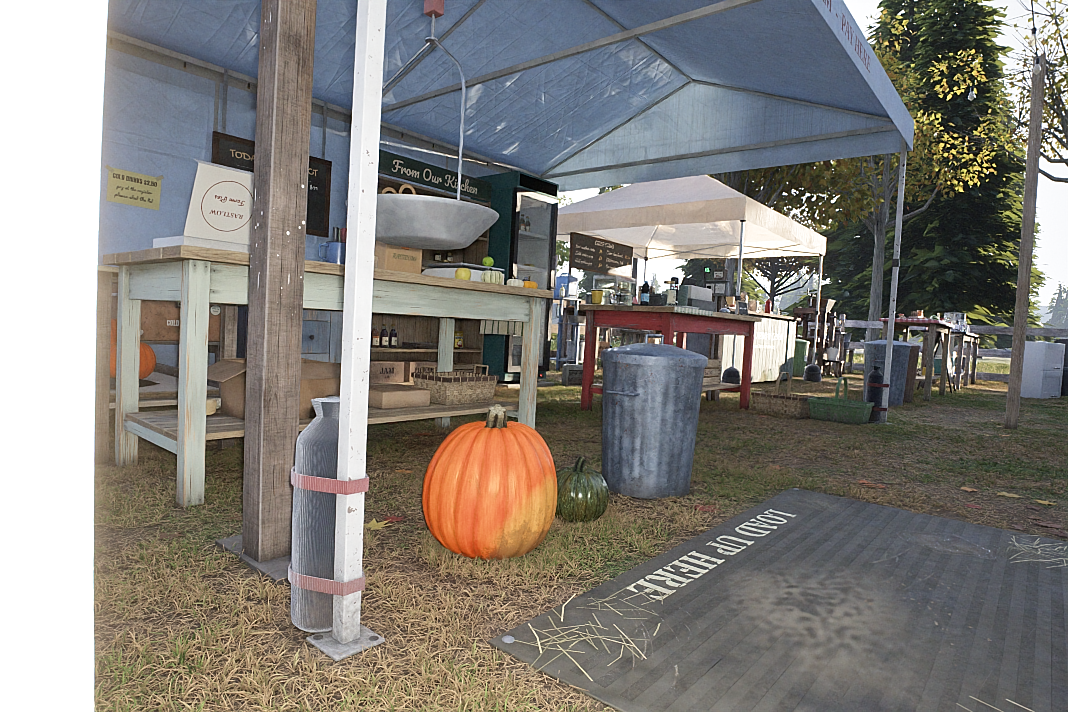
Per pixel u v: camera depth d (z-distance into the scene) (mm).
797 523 1941
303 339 4309
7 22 93
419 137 5458
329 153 4844
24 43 95
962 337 8811
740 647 1142
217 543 1500
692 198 7095
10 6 93
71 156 101
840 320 12230
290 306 1405
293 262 1403
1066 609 1367
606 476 2268
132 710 842
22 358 98
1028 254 4510
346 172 4971
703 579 1458
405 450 2701
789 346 8697
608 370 2237
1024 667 1102
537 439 1541
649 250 10698
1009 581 1523
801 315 11189
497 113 5431
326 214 4813
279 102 1349
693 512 1970
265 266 1363
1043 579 1548
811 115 4958
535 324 2919
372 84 1037
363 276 1052
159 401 2348
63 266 101
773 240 9301
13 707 100
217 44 3964
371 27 1026
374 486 2110
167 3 3568
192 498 1790
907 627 1249
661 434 2143
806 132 4985
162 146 3934
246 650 1018
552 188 5937
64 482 104
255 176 1396
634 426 2158
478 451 1449
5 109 94
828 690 1009
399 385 2896
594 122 5959
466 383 2913
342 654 1042
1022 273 4535
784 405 4710
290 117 1371
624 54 5034
